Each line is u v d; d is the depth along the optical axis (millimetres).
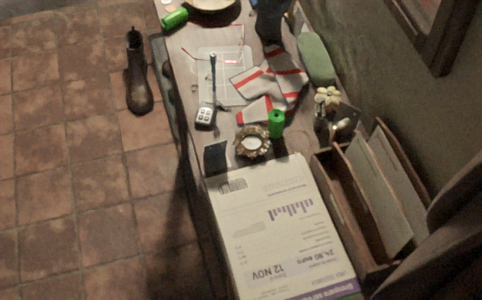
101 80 2411
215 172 1200
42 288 1837
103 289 1830
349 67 1286
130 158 2154
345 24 1263
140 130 2237
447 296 689
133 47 2421
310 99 1320
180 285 1833
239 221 1122
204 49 1428
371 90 1194
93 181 2093
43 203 2039
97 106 2321
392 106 1112
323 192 1148
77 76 2428
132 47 2416
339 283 1035
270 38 1435
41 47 2545
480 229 600
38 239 1948
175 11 1477
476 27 798
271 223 1117
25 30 2618
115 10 2689
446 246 657
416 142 1043
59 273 1869
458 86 872
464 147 889
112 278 1853
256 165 1205
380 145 1125
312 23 1469
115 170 2121
